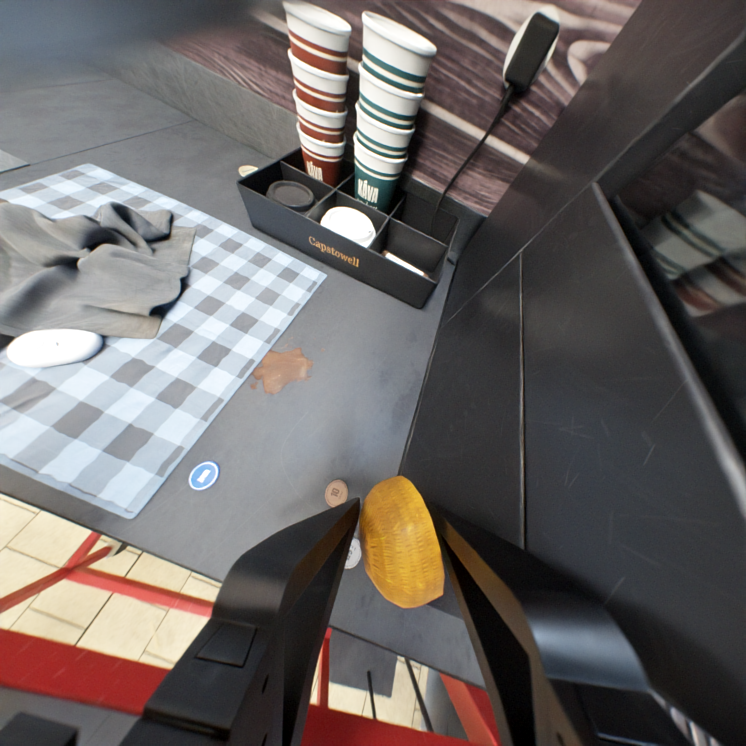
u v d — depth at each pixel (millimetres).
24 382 164
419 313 310
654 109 100
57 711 98
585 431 68
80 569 546
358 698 687
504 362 123
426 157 305
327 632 602
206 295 235
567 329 91
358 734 127
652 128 99
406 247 330
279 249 295
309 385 221
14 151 255
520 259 160
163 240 251
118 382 180
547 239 137
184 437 175
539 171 201
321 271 297
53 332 173
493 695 51
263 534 162
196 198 297
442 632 163
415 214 368
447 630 164
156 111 362
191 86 340
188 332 212
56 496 144
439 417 171
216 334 219
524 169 247
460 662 158
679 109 92
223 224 288
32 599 614
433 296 335
